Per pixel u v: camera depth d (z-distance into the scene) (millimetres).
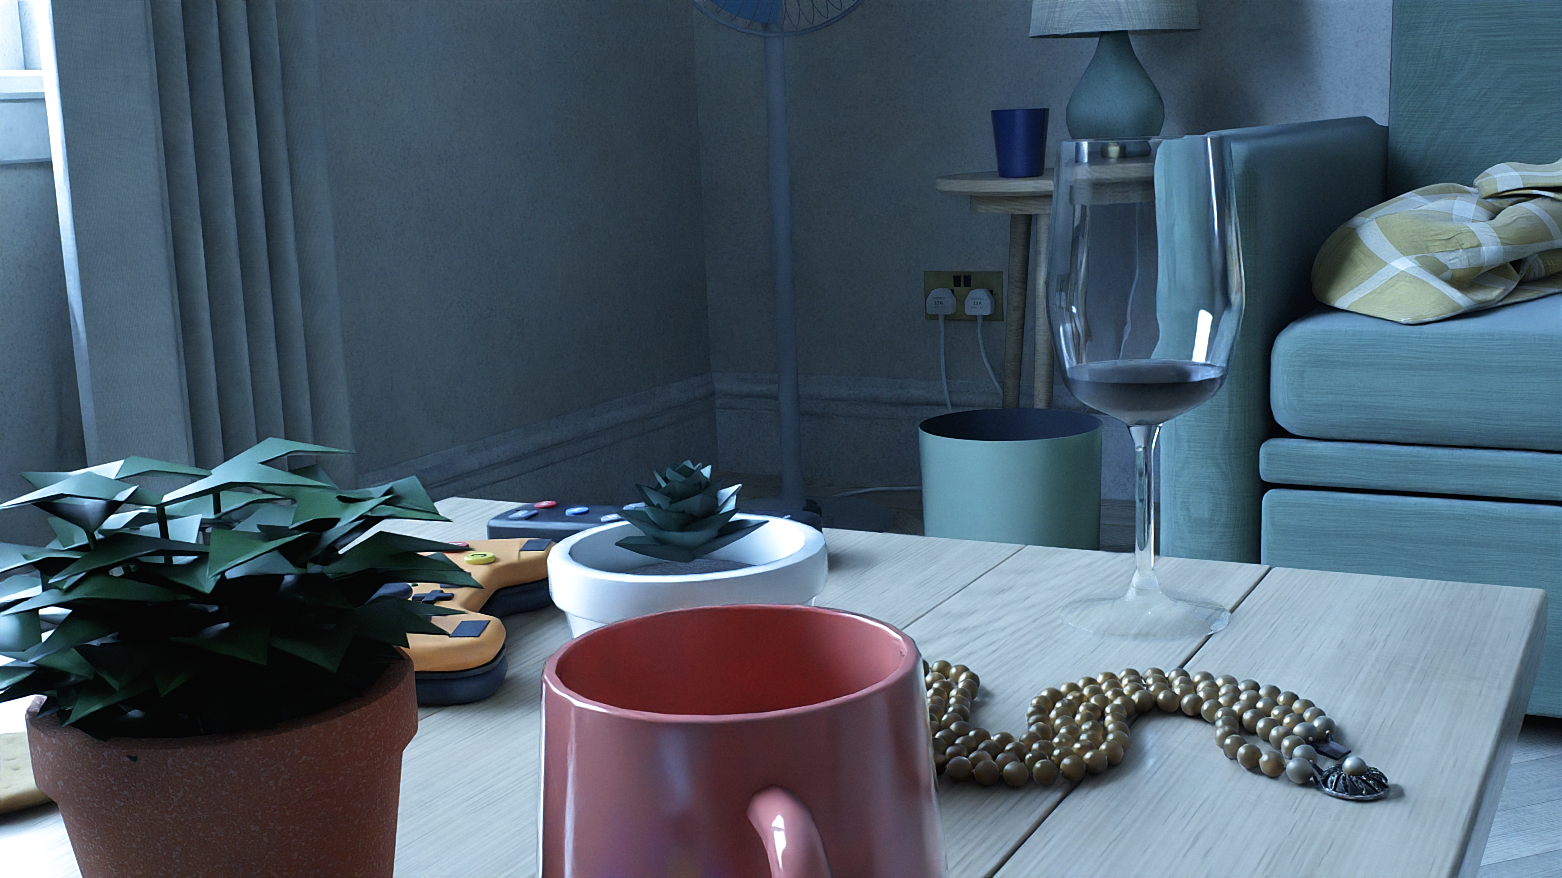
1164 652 644
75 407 1984
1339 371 1718
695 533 532
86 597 365
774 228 2714
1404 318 1708
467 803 528
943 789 524
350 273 2381
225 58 1967
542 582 732
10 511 1912
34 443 1936
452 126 2557
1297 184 1891
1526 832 1531
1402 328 1703
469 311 2616
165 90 1892
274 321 2065
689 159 3154
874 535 842
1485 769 519
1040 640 666
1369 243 1795
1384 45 2585
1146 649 649
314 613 397
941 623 693
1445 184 1934
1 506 373
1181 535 1820
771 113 2679
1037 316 2425
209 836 371
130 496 379
